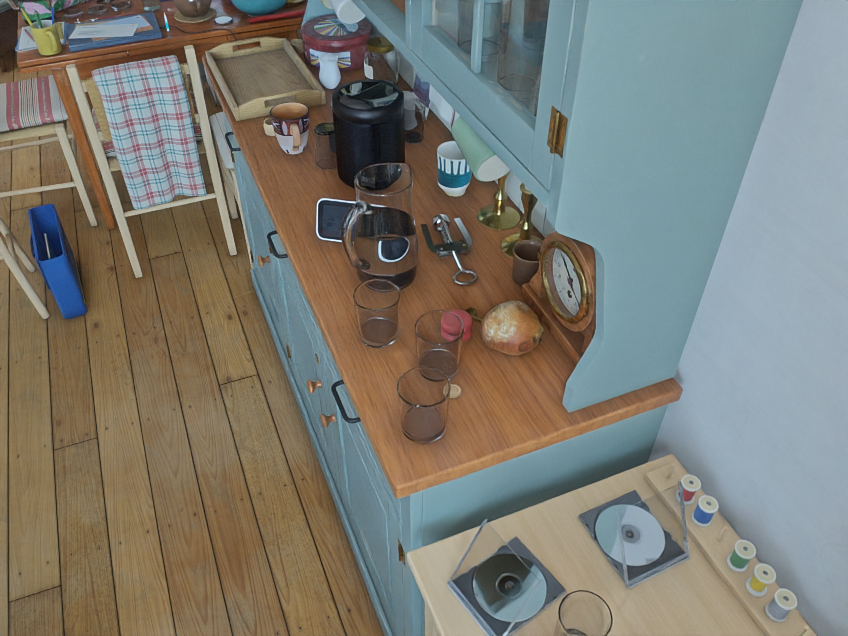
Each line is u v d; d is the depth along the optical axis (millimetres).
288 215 1526
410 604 1356
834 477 954
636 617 1041
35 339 2501
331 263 1410
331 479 2004
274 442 2185
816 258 891
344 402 1465
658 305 1046
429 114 1852
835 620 1018
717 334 1105
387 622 1711
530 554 1106
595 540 1130
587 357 1082
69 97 2572
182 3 2625
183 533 1960
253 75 1998
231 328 2545
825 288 890
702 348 1148
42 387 2340
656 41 743
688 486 1138
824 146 838
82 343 2488
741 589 1057
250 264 2805
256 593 1837
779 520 1078
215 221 3011
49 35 2393
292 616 1794
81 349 2467
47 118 2678
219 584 1854
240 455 2150
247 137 1765
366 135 1498
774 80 845
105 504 2024
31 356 2442
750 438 1094
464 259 1420
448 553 1116
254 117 1836
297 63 2022
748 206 976
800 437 995
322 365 1623
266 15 2663
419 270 1395
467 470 1078
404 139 1582
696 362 1171
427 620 1226
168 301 2648
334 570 1884
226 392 2329
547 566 1100
